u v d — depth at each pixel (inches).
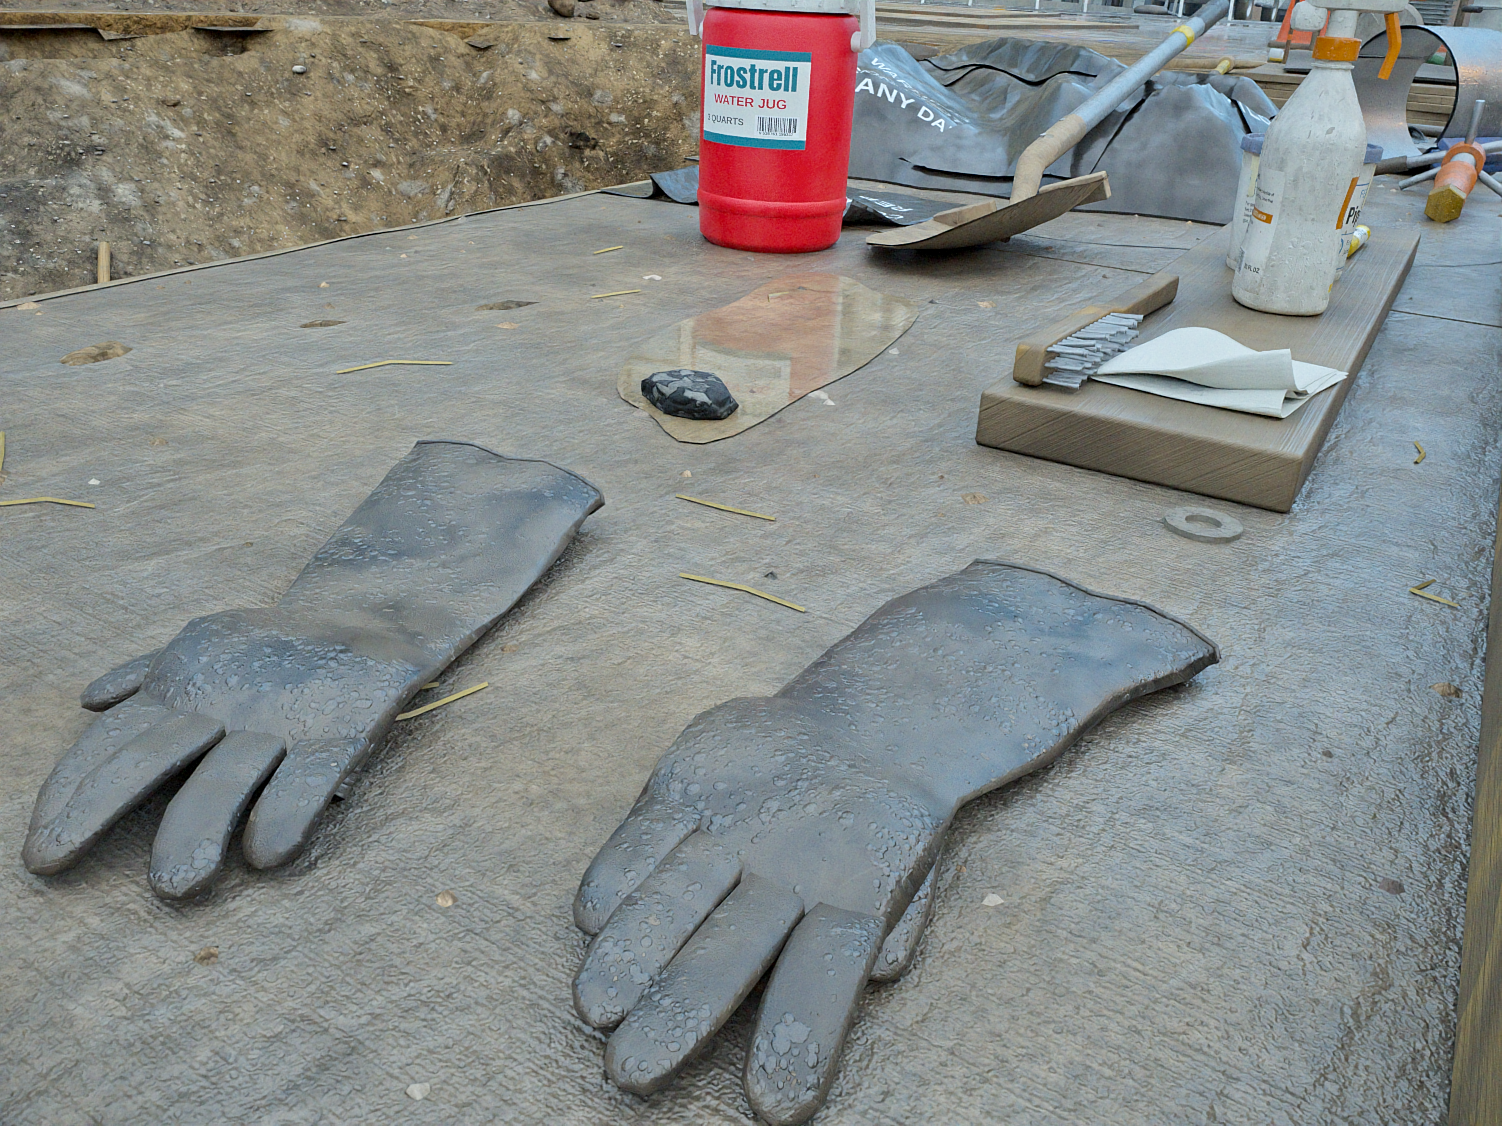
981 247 57.27
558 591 24.04
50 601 22.69
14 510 26.15
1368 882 17.31
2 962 14.72
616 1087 13.53
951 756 18.39
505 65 215.44
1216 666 22.65
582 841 17.27
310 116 197.95
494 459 27.02
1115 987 15.25
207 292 43.04
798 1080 13.15
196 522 26.06
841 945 14.36
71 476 27.93
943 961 15.51
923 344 41.54
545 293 45.28
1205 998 15.16
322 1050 13.78
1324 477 31.89
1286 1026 14.81
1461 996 14.86
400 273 46.96
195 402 32.79
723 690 21.05
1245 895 16.93
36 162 170.28
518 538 24.30
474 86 215.93
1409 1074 14.24
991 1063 14.08
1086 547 27.17
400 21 213.87
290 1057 13.67
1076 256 56.35
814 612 23.78
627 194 64.98
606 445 31.41
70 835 15.82
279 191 188.20
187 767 18.23
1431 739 20.76
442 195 201.62
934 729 18.87
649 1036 13.34
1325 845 18.02
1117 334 35.50
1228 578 26.09
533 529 24.64
